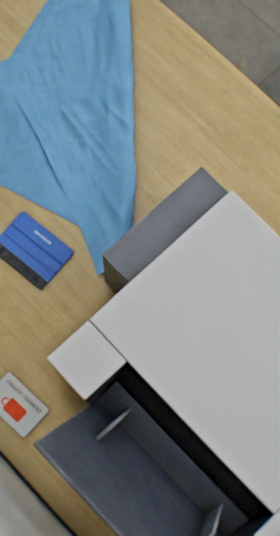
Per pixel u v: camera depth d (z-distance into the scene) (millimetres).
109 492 605
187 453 760
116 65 979
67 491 839
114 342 727
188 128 976
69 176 947
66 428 645
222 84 998
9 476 795
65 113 974
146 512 629
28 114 957
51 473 844
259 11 1966
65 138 962
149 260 767
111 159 944
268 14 1964
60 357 720
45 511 808
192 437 765
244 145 972
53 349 886
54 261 913
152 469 728
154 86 993
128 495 630
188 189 791
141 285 744
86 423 692
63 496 837
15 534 599
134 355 724
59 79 989
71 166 952
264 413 711
